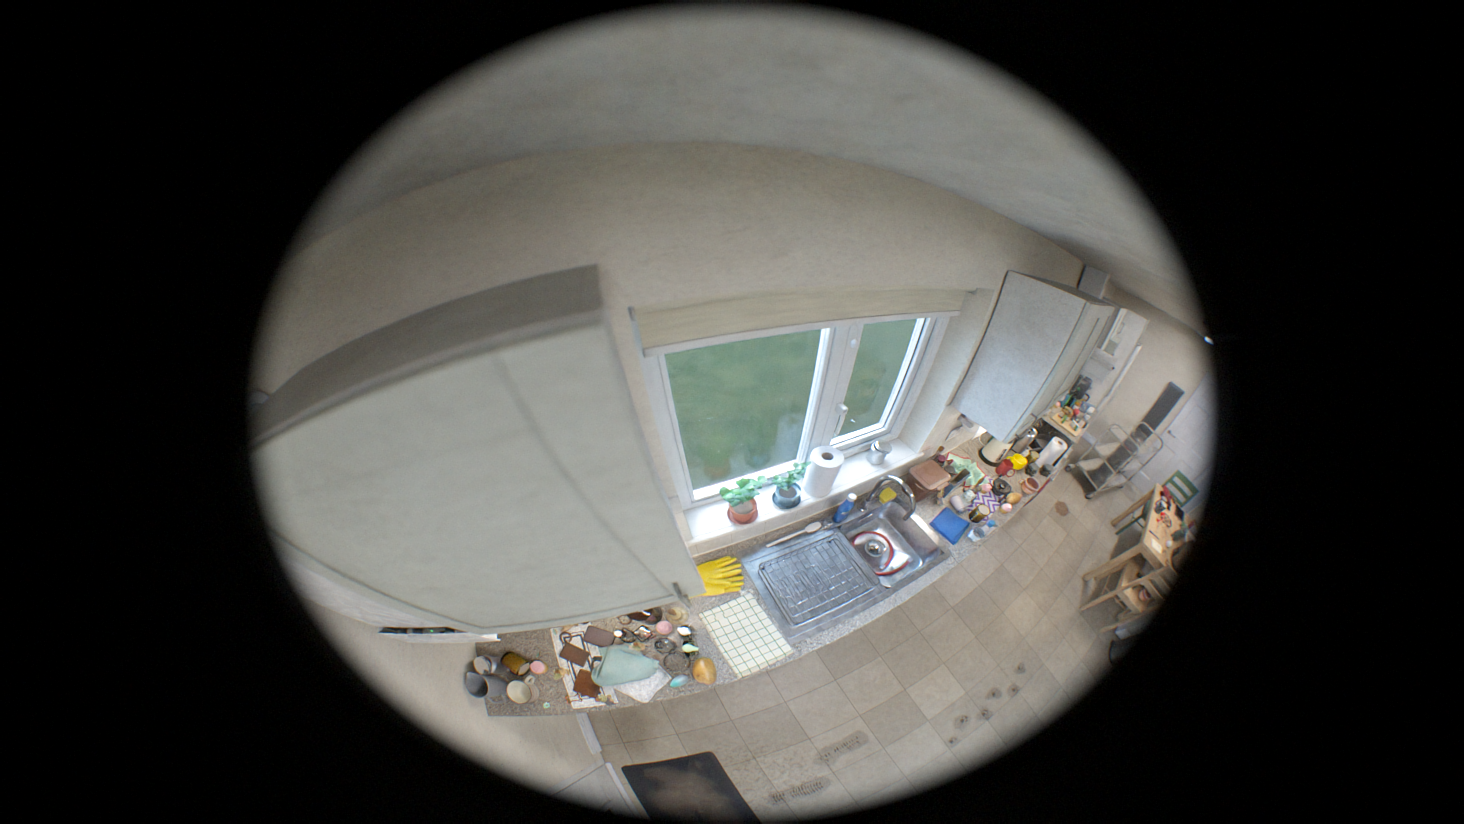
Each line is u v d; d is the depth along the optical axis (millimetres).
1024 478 1393
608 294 427
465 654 628
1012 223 596
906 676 1147
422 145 97
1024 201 325
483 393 149
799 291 623
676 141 293
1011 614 1309
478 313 210
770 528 1276
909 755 649
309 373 170
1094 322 673
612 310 447
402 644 398
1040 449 1540
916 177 414
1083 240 420
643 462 240
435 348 148
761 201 402
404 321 264
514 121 128
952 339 1028
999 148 152
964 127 136
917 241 550
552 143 214
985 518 1218
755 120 218
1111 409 2271
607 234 363
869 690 1115
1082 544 1576
